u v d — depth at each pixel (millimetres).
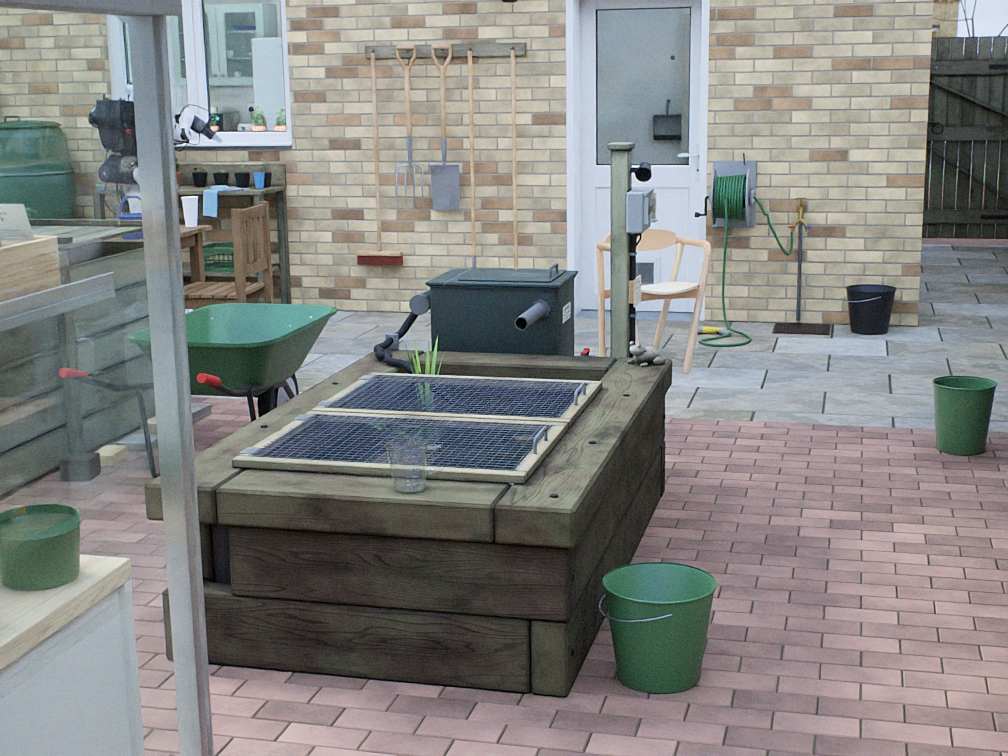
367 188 9043
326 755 3228
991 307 9004
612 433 4068
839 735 3288
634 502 4476
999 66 11669
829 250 8421
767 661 3702
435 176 8844
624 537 4301
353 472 3690
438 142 8864
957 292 9624
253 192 8793
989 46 11683
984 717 3365
